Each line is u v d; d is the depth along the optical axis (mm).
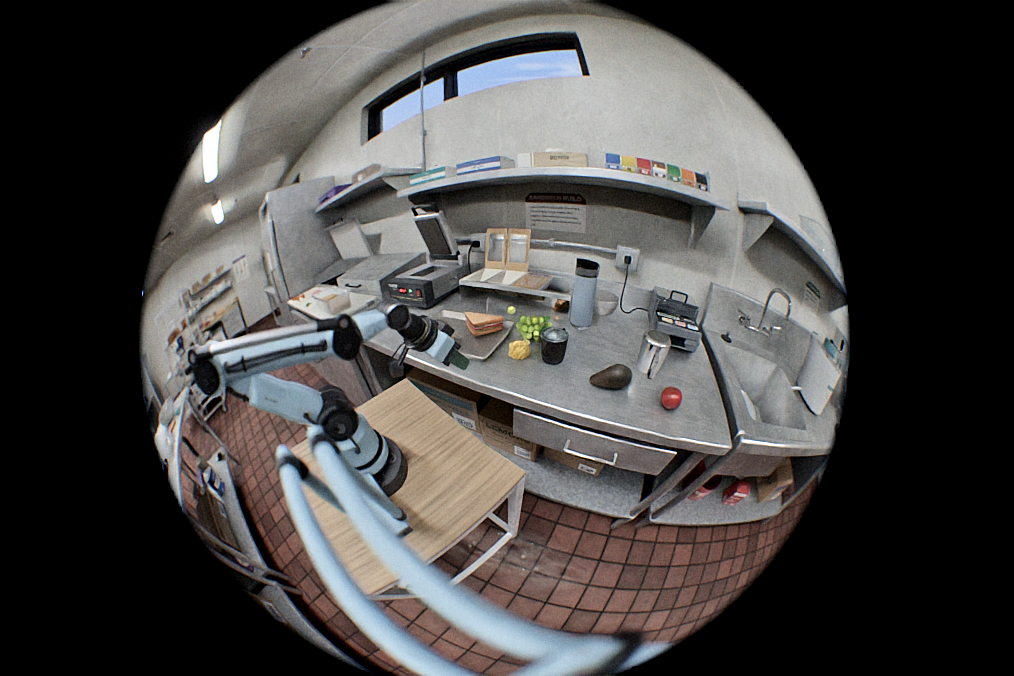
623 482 860
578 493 862
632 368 622
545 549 812
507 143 883
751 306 583
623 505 757
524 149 870
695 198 453
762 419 526
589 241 984
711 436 362
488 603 554
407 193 965
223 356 149
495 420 1007
